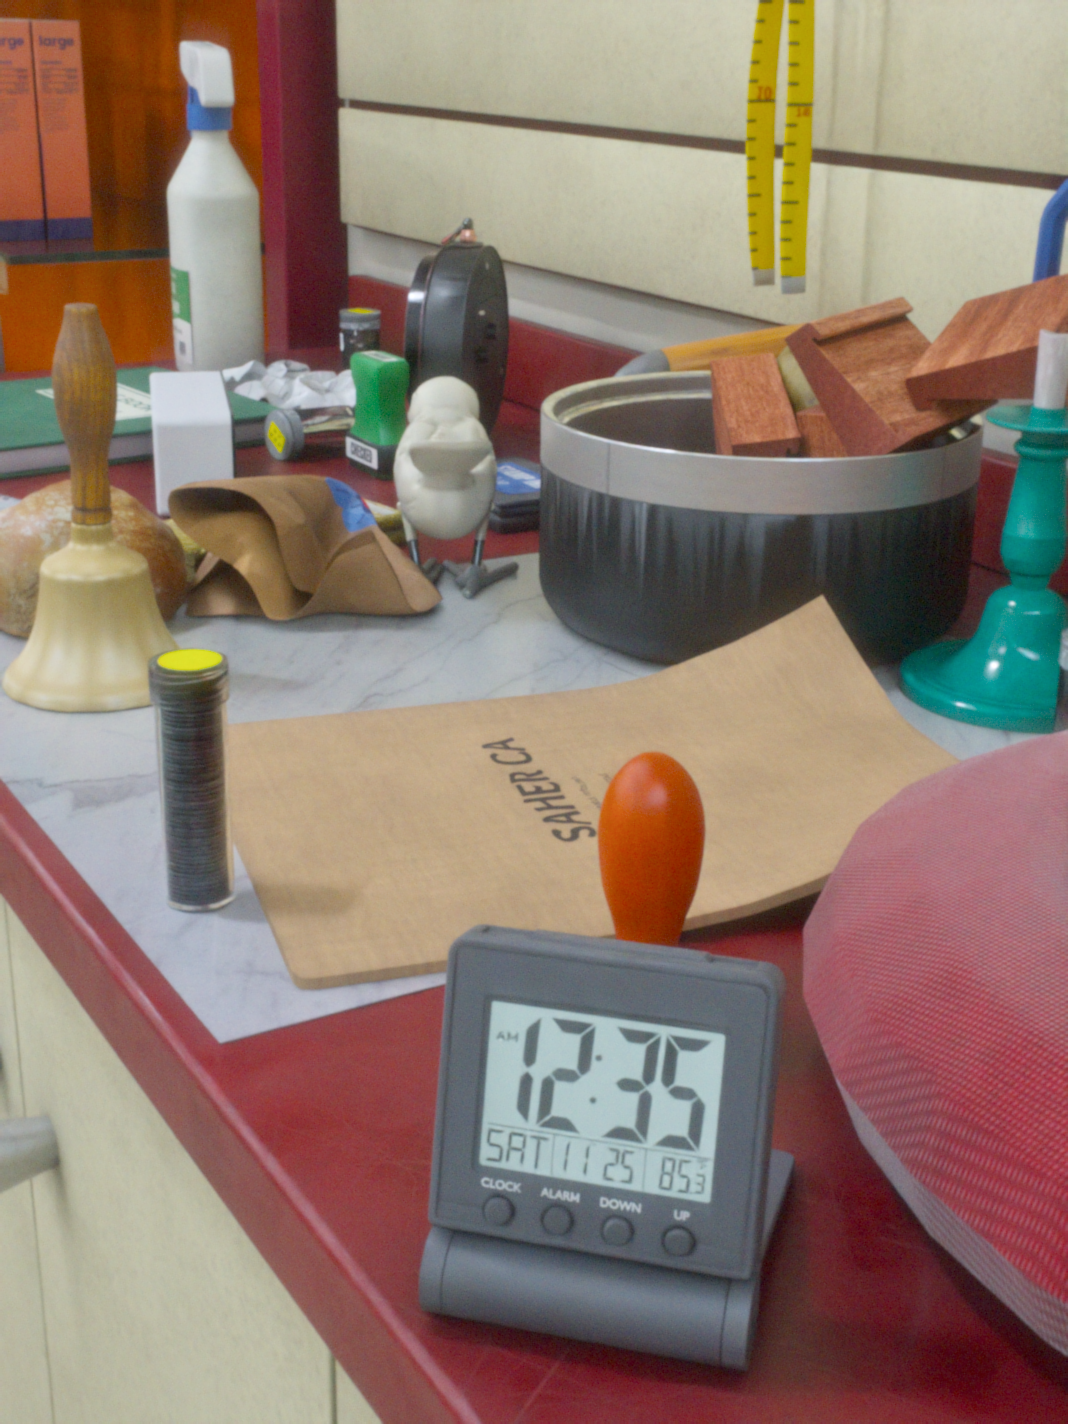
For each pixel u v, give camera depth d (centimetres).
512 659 84.0
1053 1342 38.4
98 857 63.8
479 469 91.9
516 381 138.5
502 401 139.9
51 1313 82.5
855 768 71.2
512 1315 40.5
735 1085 39.0
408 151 145.8
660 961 39.3
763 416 85.3
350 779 69.5
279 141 157.2
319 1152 47.7
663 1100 39.6
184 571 88.3
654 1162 39.8
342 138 155.4
